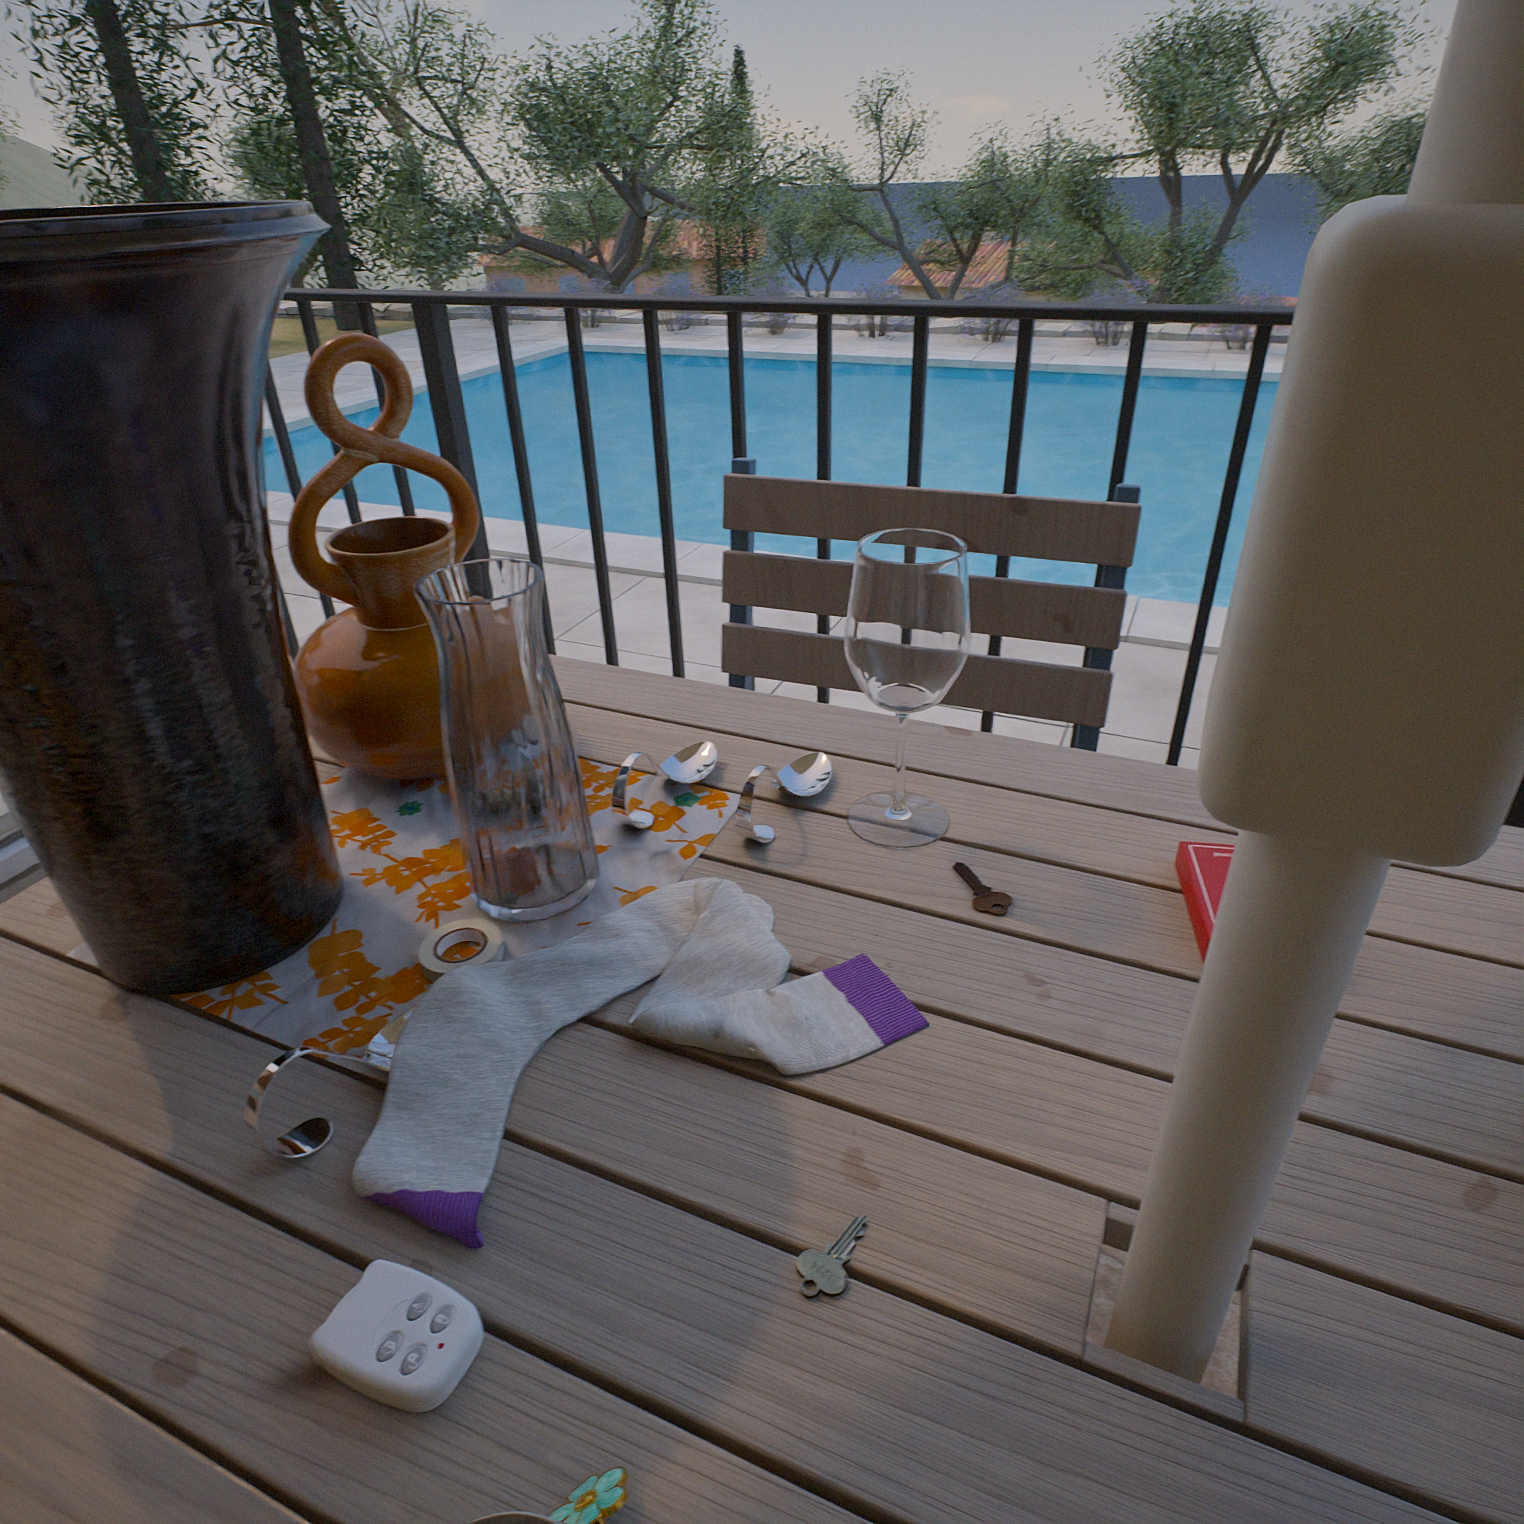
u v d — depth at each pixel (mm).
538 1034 520
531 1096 489
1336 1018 523
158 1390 376
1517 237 181
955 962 561
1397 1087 478
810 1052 501
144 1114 487
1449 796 230
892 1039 512
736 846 663
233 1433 362
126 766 477
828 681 1091
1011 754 754
